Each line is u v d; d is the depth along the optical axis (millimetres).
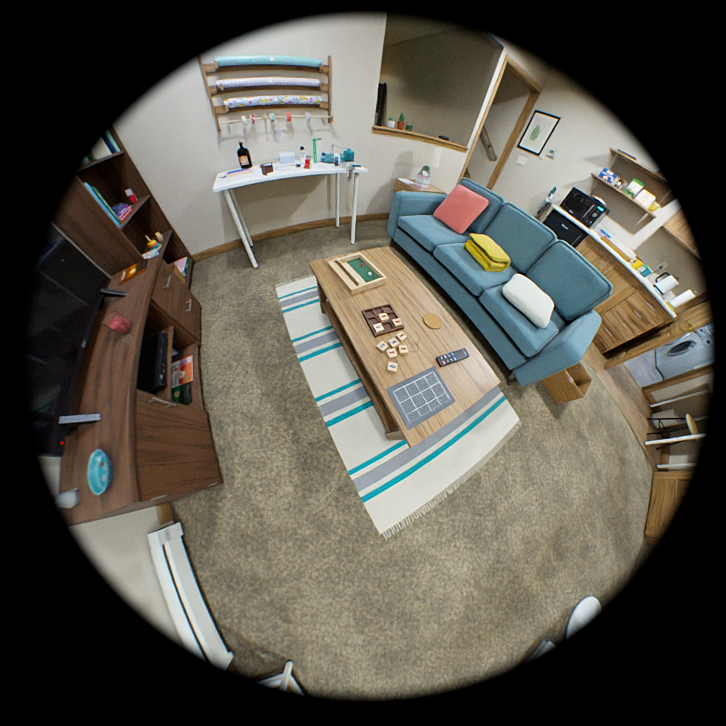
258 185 1301
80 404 366
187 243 1349
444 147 1612
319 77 764
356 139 1294
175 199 1010
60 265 321
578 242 1463
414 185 1609
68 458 280
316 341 1236
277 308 1339
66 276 349
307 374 1121
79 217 398
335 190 1683
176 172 867
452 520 812
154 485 396
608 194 1171
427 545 744
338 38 562
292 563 643
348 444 961
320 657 415
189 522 637
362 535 750
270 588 564
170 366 746
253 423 946
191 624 344
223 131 824
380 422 1037
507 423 1105
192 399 887
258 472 831
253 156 1080
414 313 883
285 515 753
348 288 880
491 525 799
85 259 435
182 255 1381
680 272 841
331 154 1145
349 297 883
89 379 414
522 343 975
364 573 657
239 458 847
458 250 1268
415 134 1384
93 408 376
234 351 1133
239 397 1001
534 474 951
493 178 2275
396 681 365
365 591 611
